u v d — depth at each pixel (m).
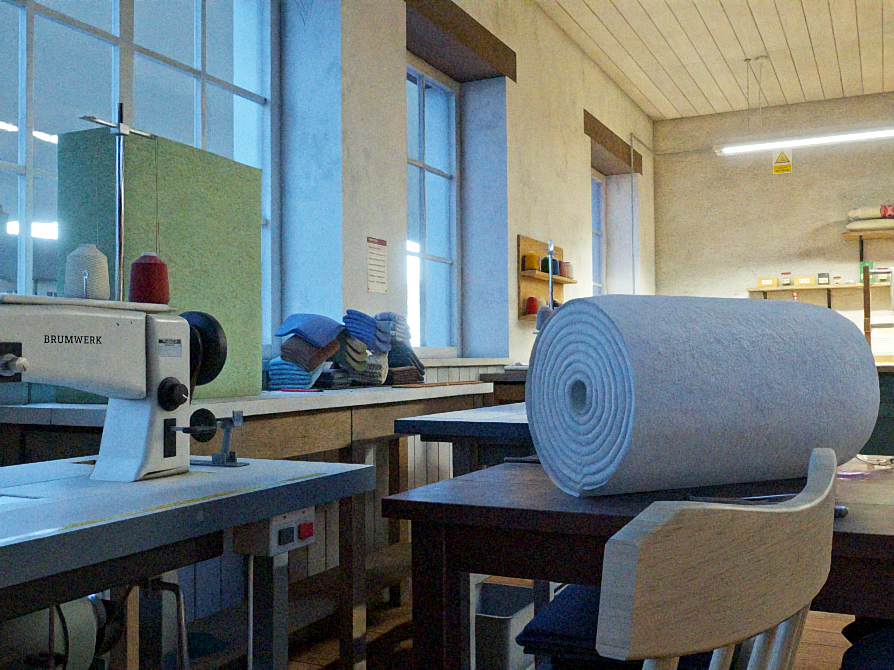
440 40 4.185
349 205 3.308
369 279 3.423
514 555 1.382
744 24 5.493
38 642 1.348
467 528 1.419
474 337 4.769
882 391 4.343
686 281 7.582
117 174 1.664
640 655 0.516
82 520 0.981
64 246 2.028
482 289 4.754
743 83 6.682
